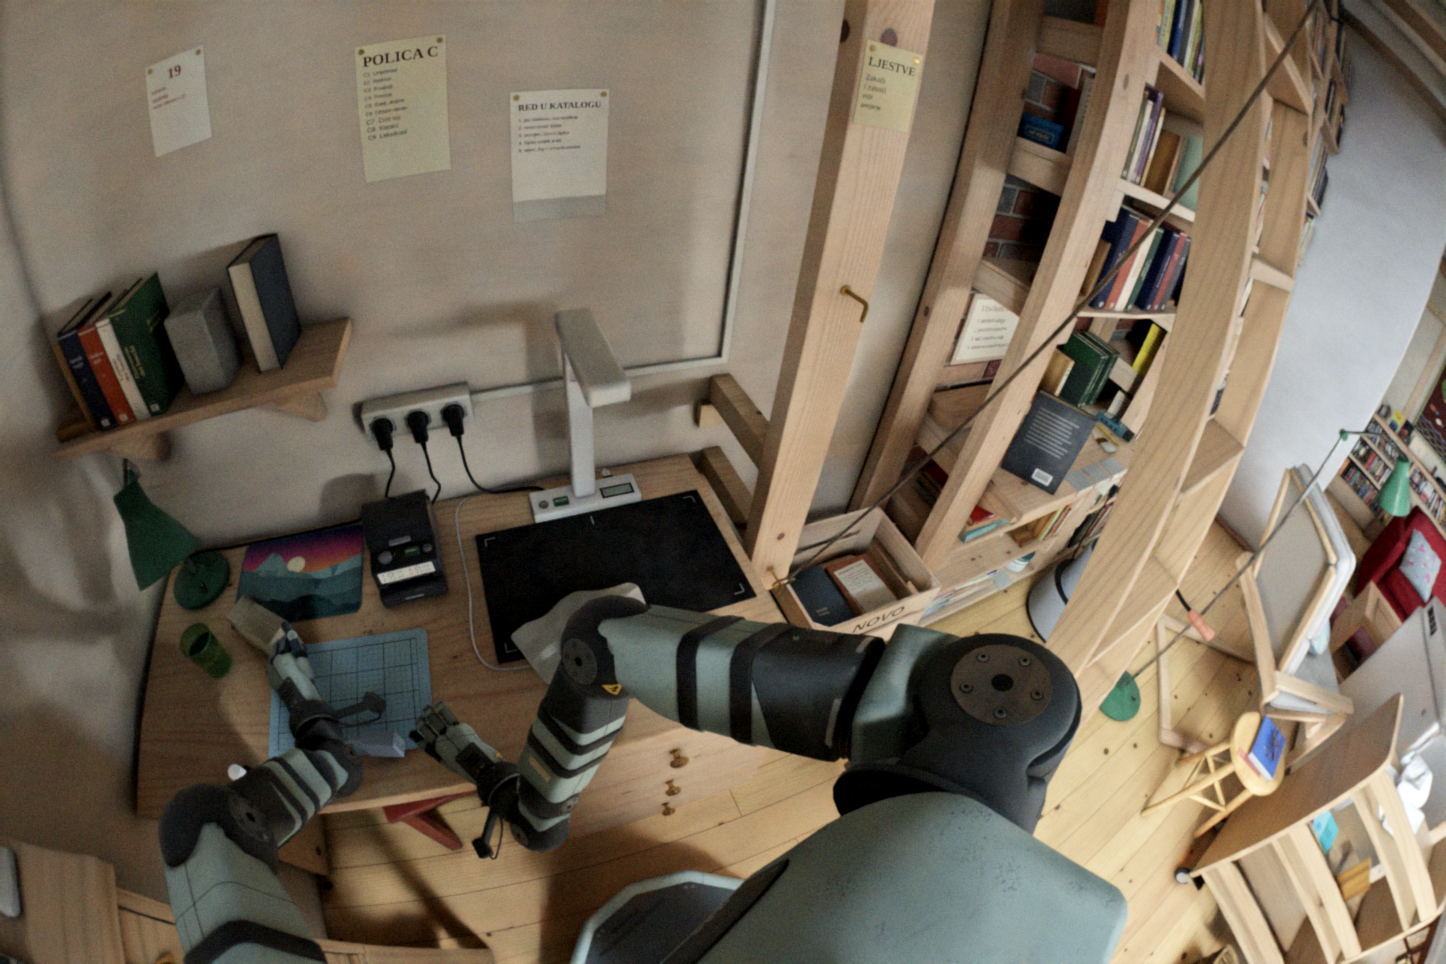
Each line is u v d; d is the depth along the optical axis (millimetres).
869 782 248
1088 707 792
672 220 889
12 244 340
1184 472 436
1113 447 1419
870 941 147
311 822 1044
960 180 1001
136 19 292
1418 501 1859
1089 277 999
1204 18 243
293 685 524
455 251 781
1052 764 226
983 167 963
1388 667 833
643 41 664
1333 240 1345
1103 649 598
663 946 864
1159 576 701
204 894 157
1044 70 885
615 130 749
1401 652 783
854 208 629
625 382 710
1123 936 908
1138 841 1151
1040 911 146
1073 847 1182
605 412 1109
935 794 202
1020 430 1216
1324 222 1362
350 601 867
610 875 1159
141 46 327
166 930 168
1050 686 248
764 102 794
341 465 935
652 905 935
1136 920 937
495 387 973
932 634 314
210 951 127
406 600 879
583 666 414
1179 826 1155
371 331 804
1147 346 1477
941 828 182
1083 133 699
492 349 921
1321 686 1056
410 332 836
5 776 209
